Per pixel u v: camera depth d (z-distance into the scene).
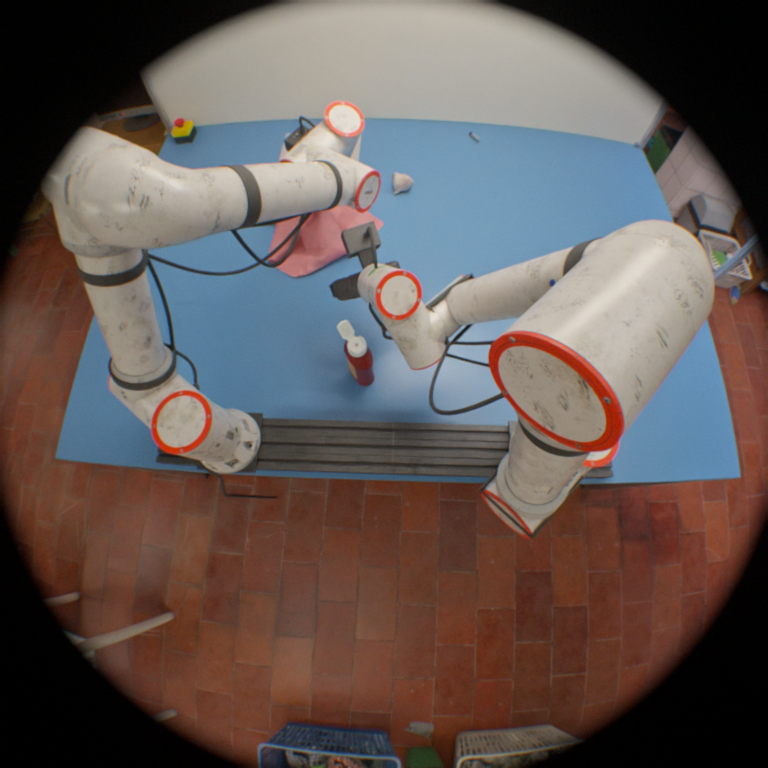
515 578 1.494
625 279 0.230
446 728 1.298
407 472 0.790
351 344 0.738
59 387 1.758
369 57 1.001
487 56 0.975
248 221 0.434
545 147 1.178
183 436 0.594
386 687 1.356
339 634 1.423
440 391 0.891
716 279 0.885
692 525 1.546
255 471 0.788
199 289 0.984
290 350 0.925
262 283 0.989
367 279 0.607
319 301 0.970
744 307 1.942
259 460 0.804
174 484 1.611
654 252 0.237
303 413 0.872
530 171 1.135
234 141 1.183
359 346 0.736
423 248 1.027
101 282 0.439
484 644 1.409
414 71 1.043
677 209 2.083
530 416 0.303
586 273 0.250
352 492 1.607
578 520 1.567
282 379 0.900
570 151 1.176
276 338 0.935
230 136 1.193
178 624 1.418
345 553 1.527
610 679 1.340
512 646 1.404
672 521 1.556
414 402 0.882
